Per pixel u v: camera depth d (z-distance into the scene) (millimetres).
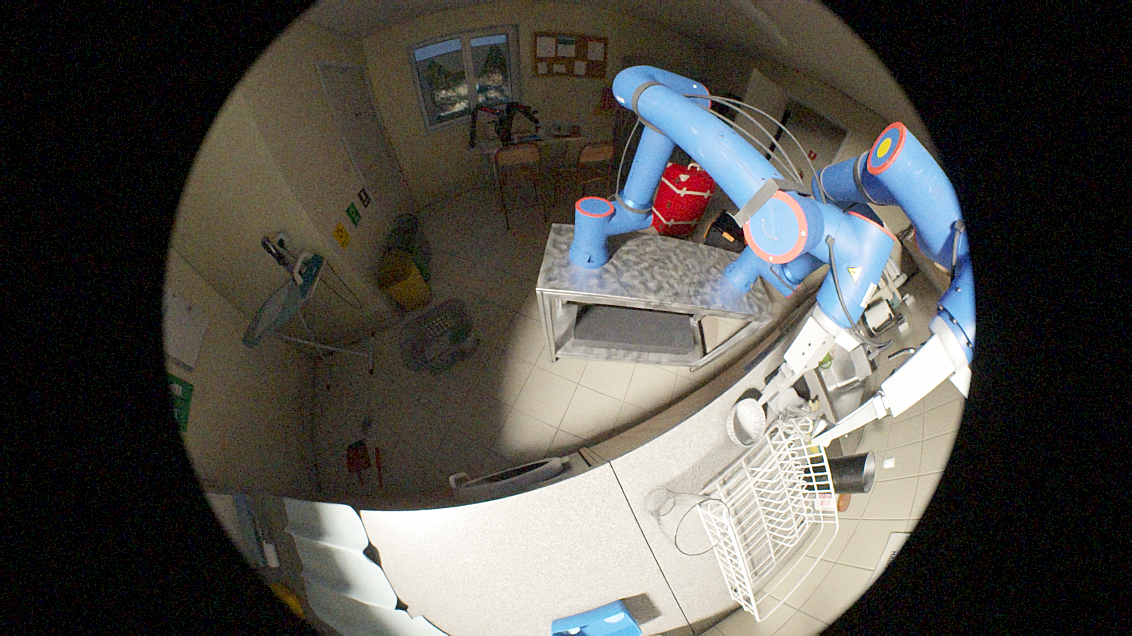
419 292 1431
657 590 180
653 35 1101
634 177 520
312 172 491
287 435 606
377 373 1260
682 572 198
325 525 152
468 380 1292
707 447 344
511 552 241
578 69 1527
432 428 1114
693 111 179
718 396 409
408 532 227
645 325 1235
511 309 1568
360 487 795
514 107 1283
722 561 193
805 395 370
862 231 86
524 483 516
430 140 1726
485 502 293
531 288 1666
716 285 742
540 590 193
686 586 173
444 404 1201
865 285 99
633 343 1176
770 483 259
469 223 2117
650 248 827
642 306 735
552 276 737
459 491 505
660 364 1238
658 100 206
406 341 1203
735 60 1019
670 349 1195
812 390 377
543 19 853
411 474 938
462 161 2147
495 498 311
